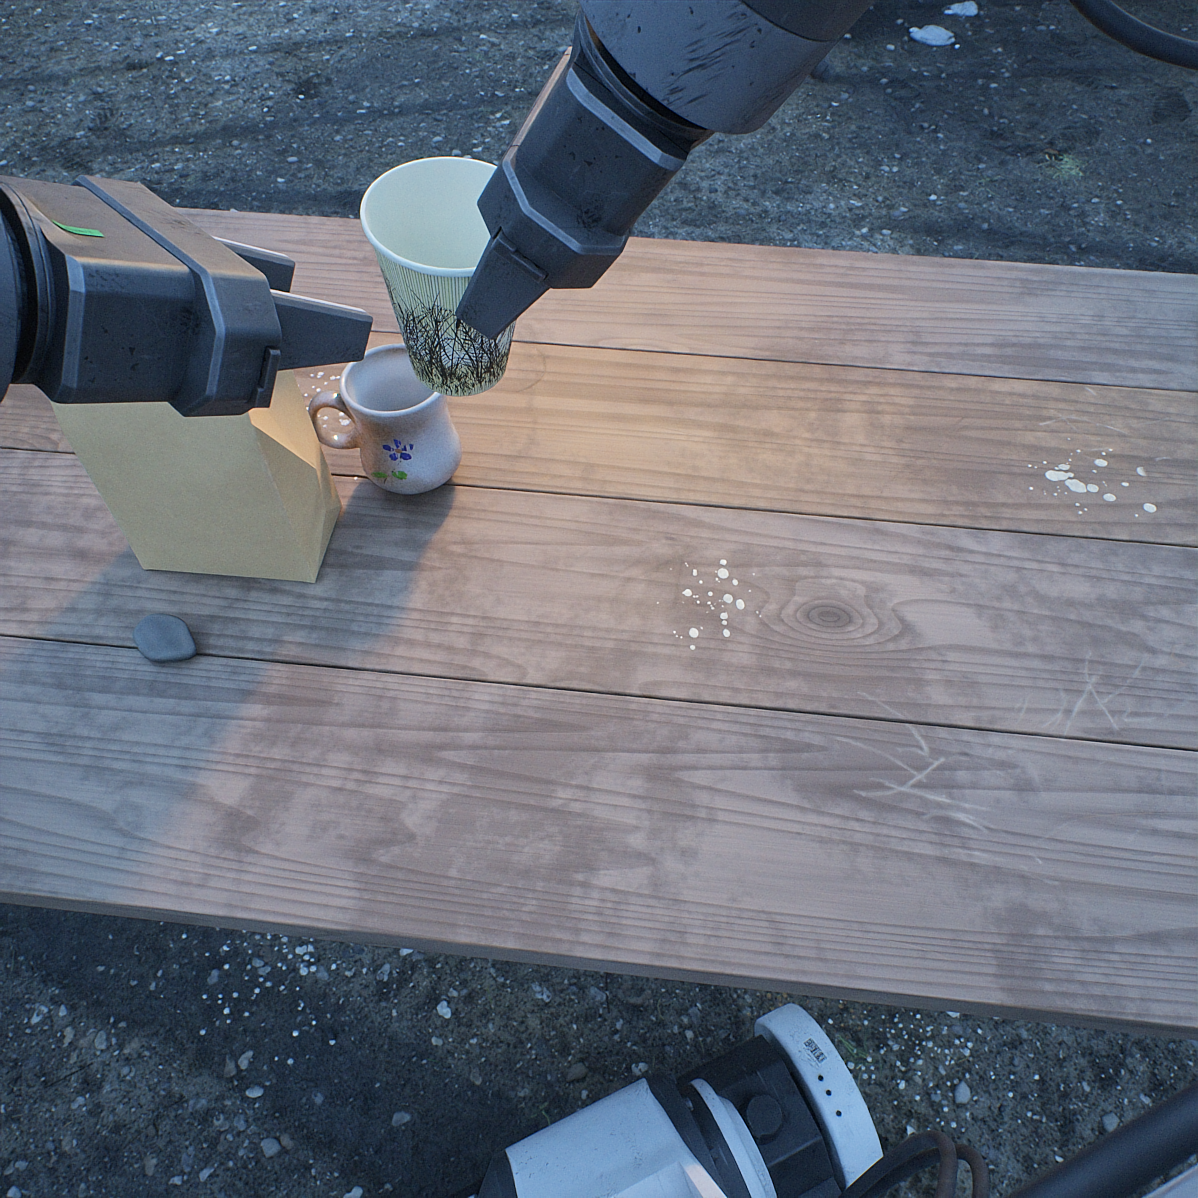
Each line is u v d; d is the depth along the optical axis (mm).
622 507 747
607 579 706
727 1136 612
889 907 565
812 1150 974
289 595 698
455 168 449
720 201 2319
